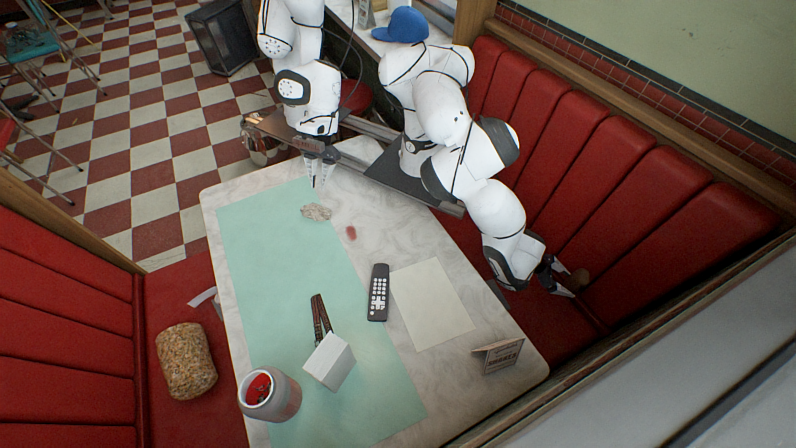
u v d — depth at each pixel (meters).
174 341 0.977
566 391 0.374
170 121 2.693
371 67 2.417
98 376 0.894
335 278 0.906
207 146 2.476
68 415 0.768
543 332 1.086
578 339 1.068
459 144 0.643
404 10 1.340
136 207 2.125
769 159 0.662
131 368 1.020
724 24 0.645
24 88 3.137
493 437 0.356
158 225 2.026
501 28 1.102
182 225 2.019
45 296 0.854
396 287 0.883
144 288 1.246
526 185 1.176
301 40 0.871
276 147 2.210
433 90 0.655
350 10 1.632
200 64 3.269
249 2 2.861
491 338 0.792
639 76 0.822
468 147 0.631
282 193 1.108
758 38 0.610
